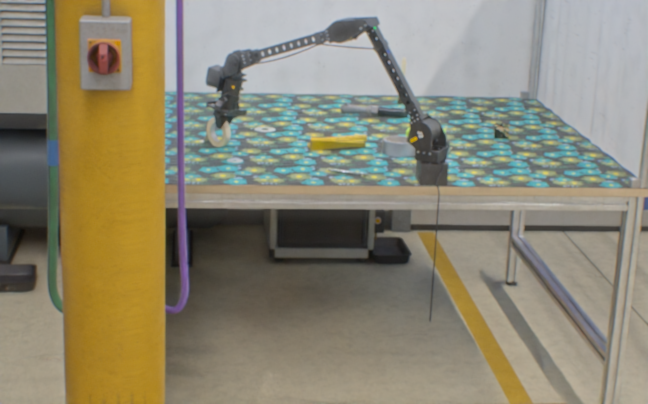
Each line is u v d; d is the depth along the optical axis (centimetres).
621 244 377.4
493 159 394.7
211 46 472.7
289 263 525.8
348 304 482.6
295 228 522.3
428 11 477.1
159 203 264.6
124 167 255.0
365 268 523.5
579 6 437.5
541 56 483.5
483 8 479.4
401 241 548.0
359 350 440.0
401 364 429.8
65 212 261.7
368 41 478.5
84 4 244.7
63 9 248.1
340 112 452.4
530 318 476.0
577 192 366.5
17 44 478.8
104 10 241.8
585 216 583.0
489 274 522.3
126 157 254.6
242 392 403.5
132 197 257.8
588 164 393.3
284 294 490.3
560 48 458.7
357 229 525.1
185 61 473.3
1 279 492.9
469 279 515.4
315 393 404.9
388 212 580.0
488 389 413.0
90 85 242.7
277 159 384.1
